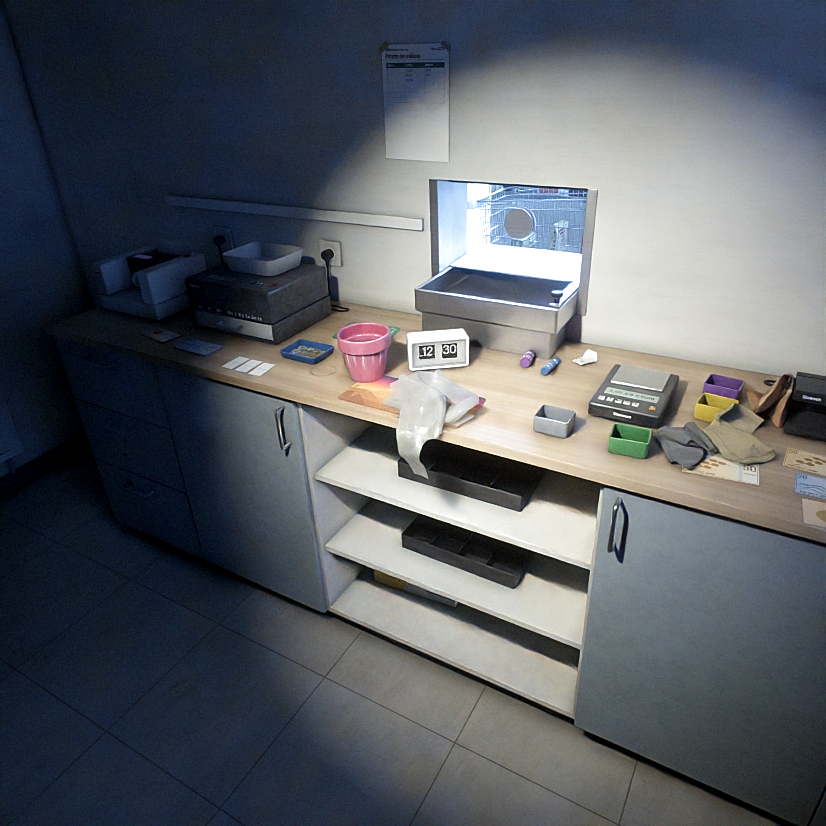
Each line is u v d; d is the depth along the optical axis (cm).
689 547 131.4
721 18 139.2
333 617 221.0
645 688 154.6
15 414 286.7
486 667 189.1
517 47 162.3
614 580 144.9
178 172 240.4
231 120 217.5
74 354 219.0
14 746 184.2
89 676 204.0
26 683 202.7
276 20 192.7
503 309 177.8
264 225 230.6
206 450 204.4
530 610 174.5
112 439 231.6
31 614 228.0
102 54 233.6
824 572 119.3
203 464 208.8
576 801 164.4
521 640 197.1
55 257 287.3
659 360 175.6
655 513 131.9
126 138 246.3
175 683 200.4
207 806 167.2
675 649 144.8
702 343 171.5
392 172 195.5
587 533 160.2
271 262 195.7
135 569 245.9
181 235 254.7
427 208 194.9
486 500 172.2
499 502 170.3
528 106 167.3
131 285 231.0
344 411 161.9
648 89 152.0
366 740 181.2
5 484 289.1
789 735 139.5
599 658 157.9
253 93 208.2
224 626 219.5
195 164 234.4
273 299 188.9
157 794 170.4
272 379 175.4
